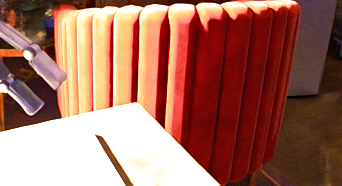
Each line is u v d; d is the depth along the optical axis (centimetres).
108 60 131.1
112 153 70.6
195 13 121.6
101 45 129.8
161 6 124.5
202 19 121.6
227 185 183.4
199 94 131.0
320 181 188.1
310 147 208.9
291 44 142.7
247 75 133.9
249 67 132.7
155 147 72.6
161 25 121.7
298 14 142.3
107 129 76.1
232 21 123.4
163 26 122.0
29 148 67.8
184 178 66.5
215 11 121.8
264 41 130.7
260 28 127.8
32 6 214.6
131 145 72.7
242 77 132.6
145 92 130.9
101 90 136.1
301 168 195.3
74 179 62.6
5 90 47.7
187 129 136.3
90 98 141.1
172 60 125.9
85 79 138.9
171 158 70.4
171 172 67.5
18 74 253.4
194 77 129.5
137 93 133.1
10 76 48.2
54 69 44.9
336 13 319.6
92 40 132.8
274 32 132.5
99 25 127.6
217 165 144.1
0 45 179.5
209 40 123.9
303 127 223.1
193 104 132.9
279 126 160.6
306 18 226.3
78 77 141.4
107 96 136.2
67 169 64.3
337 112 236.8
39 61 44.3
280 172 191.9
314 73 242.0
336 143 212.4
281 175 190.0
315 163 198.6
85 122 77.4
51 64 44.9
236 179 150.9
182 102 131.4
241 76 132.2
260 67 134.2
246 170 151.4
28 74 254.0
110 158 69.6
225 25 123.6
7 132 73.6
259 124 146.2
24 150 67.3
